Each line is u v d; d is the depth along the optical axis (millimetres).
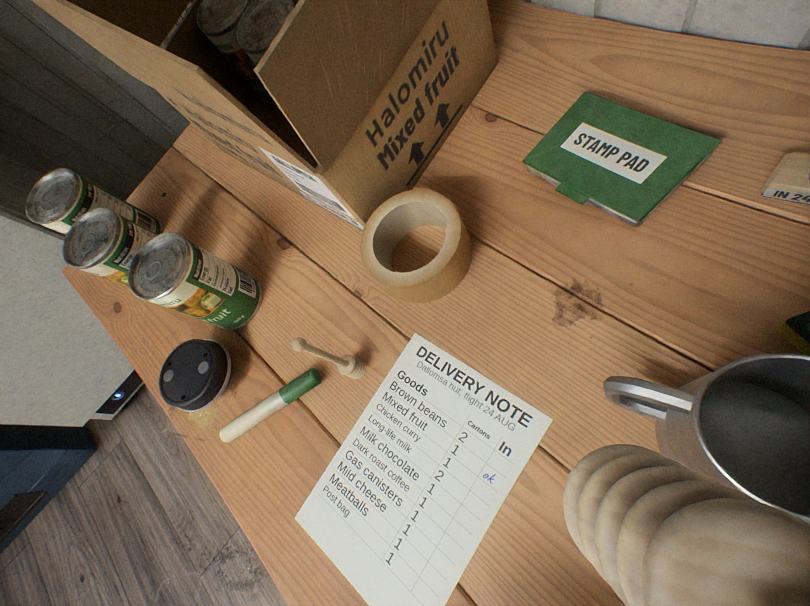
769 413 319
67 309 1313
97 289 646
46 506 1731
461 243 405
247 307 511
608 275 387
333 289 495
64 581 1592
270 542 428
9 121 1562
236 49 534
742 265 355
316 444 442
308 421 453
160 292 438
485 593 350
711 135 394
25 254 1176
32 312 1262
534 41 494
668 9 431
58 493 1731
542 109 464
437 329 431
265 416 463
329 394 454
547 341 388
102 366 1487
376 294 471
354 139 397
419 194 431
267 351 502
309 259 523
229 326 520
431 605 361
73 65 1585
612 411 354
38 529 1708
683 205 383
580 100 431
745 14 399
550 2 502
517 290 413
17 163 1557
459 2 417
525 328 399
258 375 496
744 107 392
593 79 452
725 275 356
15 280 1195
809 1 371
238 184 609
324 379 462
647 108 422
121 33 322
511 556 350
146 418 1698
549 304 398
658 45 438
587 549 67
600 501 66
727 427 324
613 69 448
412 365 428
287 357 489
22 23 1474
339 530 406
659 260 376
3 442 1519
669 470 61
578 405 364
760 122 384
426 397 413
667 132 390
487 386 395
